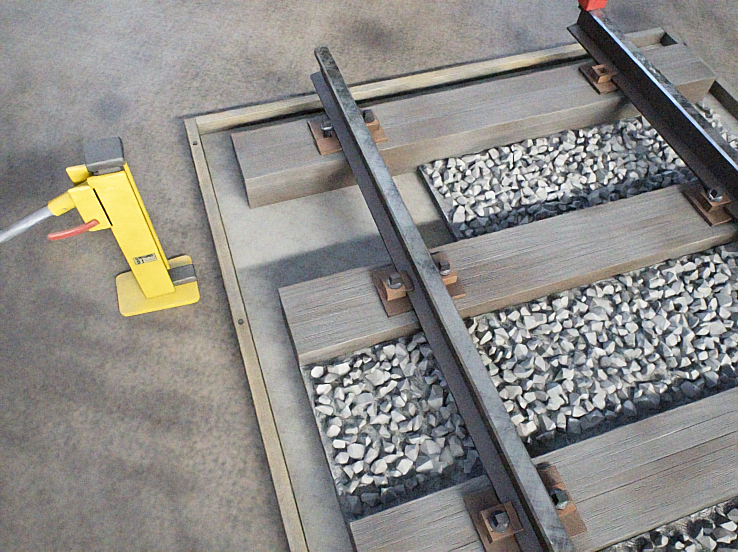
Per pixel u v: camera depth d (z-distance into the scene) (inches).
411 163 83.00
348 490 55.95
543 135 87.67
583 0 89.46
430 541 51.84
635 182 82.00
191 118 86.44
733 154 72.95
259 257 75.34
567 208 79.95
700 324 67.27
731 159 72.44
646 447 57.23
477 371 55.35
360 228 78.53
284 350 68.06
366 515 55.15
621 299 69.63
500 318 67.16
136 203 59.22
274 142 79.14
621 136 88.37
